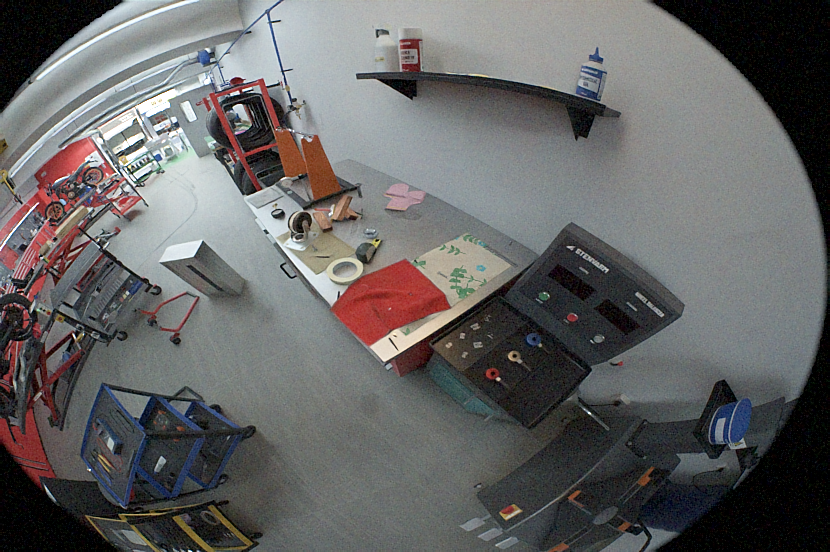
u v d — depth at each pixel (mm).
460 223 949
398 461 1045
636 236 474
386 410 1257
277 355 1507
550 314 640
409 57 455
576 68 269
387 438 1144
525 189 690
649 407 634
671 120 201
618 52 151
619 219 492
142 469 527
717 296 304
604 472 468
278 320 1676
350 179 1225
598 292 505
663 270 444
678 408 474
